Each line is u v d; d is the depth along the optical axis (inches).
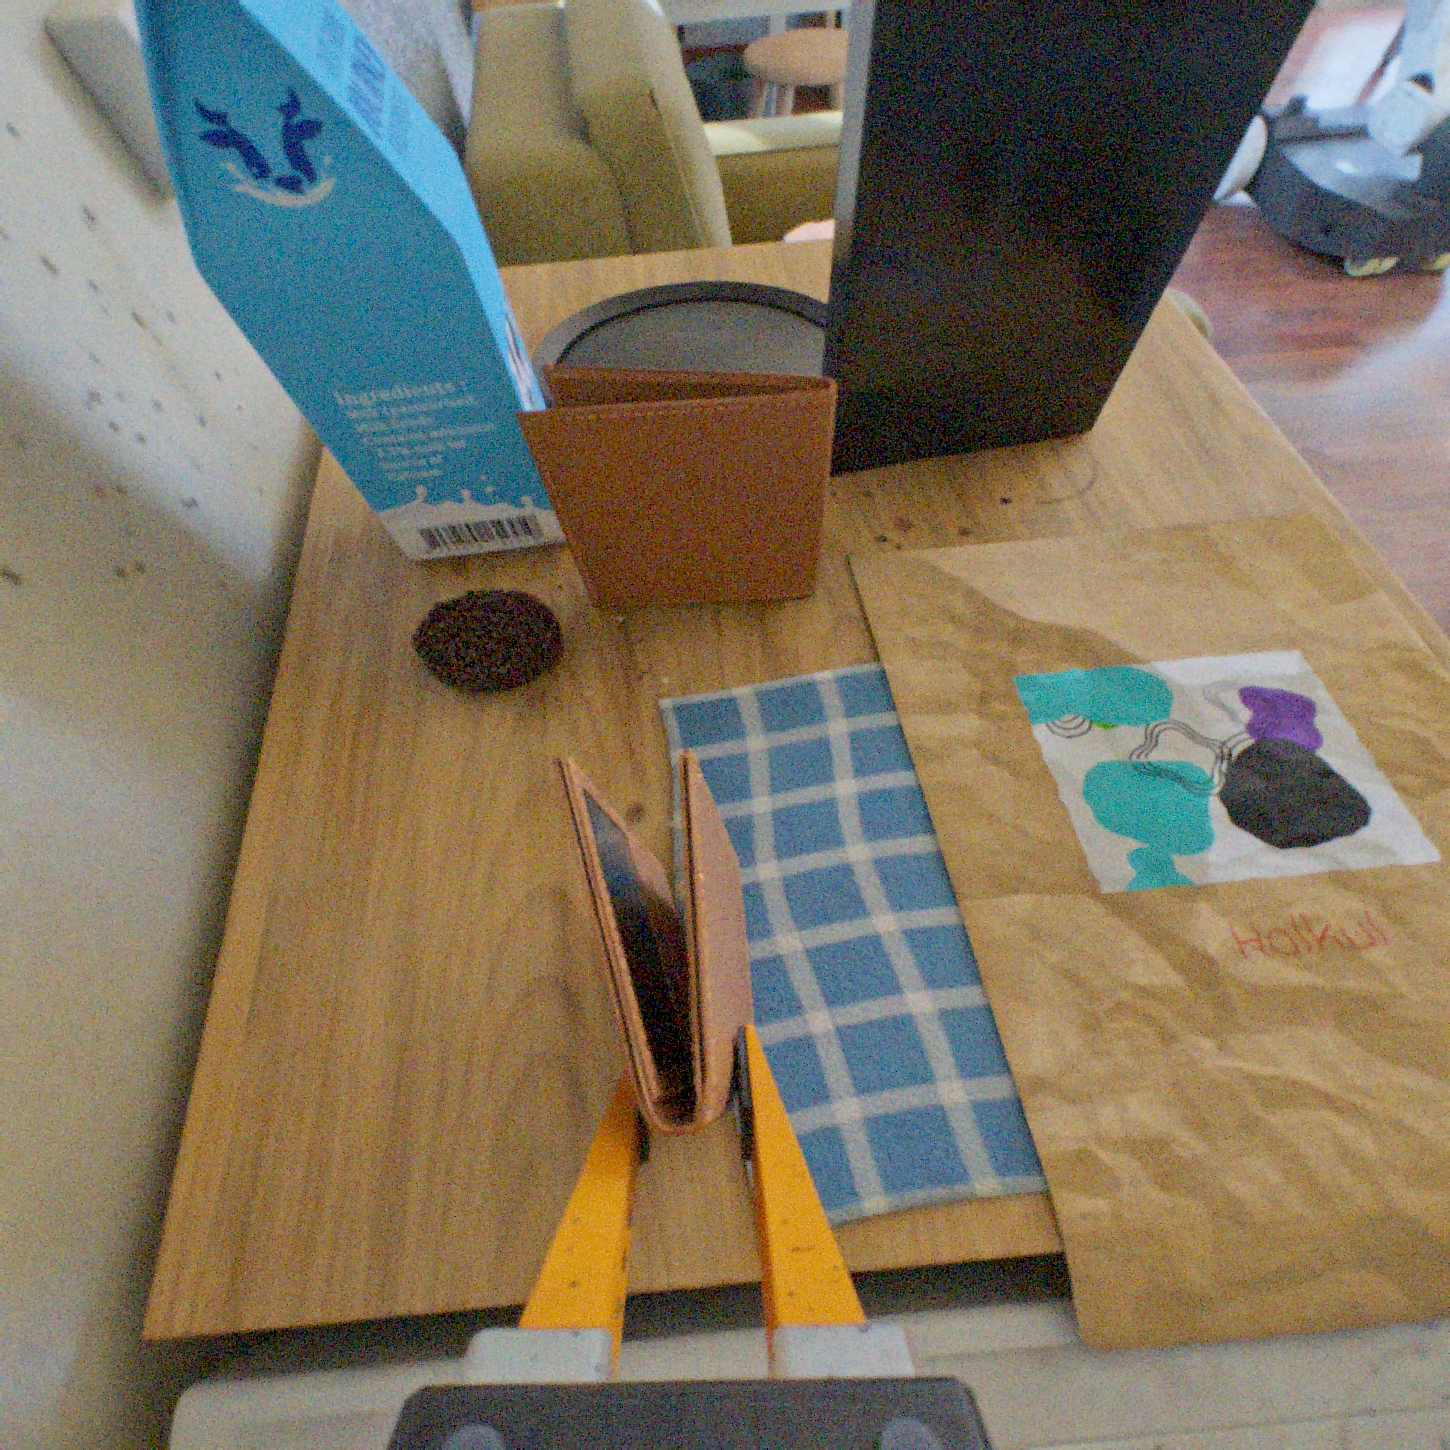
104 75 12.47
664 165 30.42
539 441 10.30
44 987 9.35
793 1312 4.33
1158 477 15.43
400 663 13.87
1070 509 15.08
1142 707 12.53
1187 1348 9.01
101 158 12.70
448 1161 9.70
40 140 11.44
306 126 8.27
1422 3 65.81
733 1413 3.20
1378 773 11.76
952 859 11.32
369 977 10.95
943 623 13.64
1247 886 10.94
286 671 13.90
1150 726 12.35
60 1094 9.33
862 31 9.05
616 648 13.82
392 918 11.39
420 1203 9.47
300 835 12.17
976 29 9.05
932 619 13.70
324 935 11.30
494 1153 9.72
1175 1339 8.85
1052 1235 9.01
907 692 12.83
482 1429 3.08
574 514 11.72
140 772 11.43
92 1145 9.65
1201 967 10.40
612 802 12.21
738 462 10.80
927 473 15.81
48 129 11.63
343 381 11.12
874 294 12.08
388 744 12.98
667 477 11.03
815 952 10.78
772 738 12.61
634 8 33.53
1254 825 11.38
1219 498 15.05
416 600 14.65
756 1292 10.80
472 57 47.97
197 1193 9.64
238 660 14.25
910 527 15.03
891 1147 9.47
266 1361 9.93
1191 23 9.40
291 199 8.85
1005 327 13.19
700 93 82.49
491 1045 10.39
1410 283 73.58
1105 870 11.16
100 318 12.10
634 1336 9.55
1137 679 12.79
